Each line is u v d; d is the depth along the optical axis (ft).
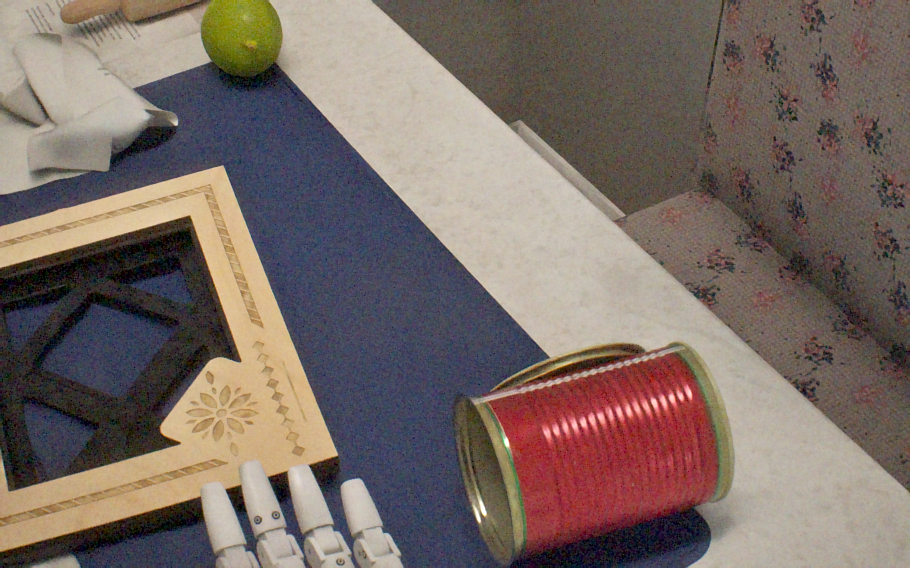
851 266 4.238
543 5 6.777
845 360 4.143
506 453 2.285
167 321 2.941
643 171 6.464
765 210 4.565
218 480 2.504
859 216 4.161
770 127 4.457
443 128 3.463
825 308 4.334
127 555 2.452
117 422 2.679
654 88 6.179
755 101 4.503
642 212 4.762
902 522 2.464
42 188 3.303
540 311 2.952
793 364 4.131
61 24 3.884
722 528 2.481
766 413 2.700
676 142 6.159
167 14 3.908
